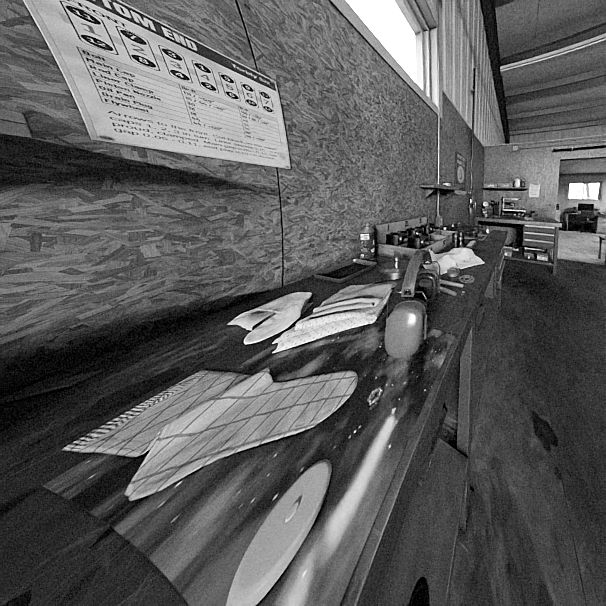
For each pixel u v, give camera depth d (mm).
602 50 3827
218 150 528
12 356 421
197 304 526
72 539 257
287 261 652
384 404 296
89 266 441
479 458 838
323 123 731
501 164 3393
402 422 276
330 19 777
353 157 846
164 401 349
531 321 1593
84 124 433
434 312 495
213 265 534
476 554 696
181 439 298
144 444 304
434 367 345
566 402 1036
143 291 477
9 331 416
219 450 281
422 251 457
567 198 6720
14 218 406
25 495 294
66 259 429
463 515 714
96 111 439
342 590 200
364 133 897
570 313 1738
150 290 482
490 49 3357
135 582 227
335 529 219
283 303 545
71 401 382
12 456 332
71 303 438
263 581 202
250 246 579
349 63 833
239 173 555
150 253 475
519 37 3599
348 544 213
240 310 539
